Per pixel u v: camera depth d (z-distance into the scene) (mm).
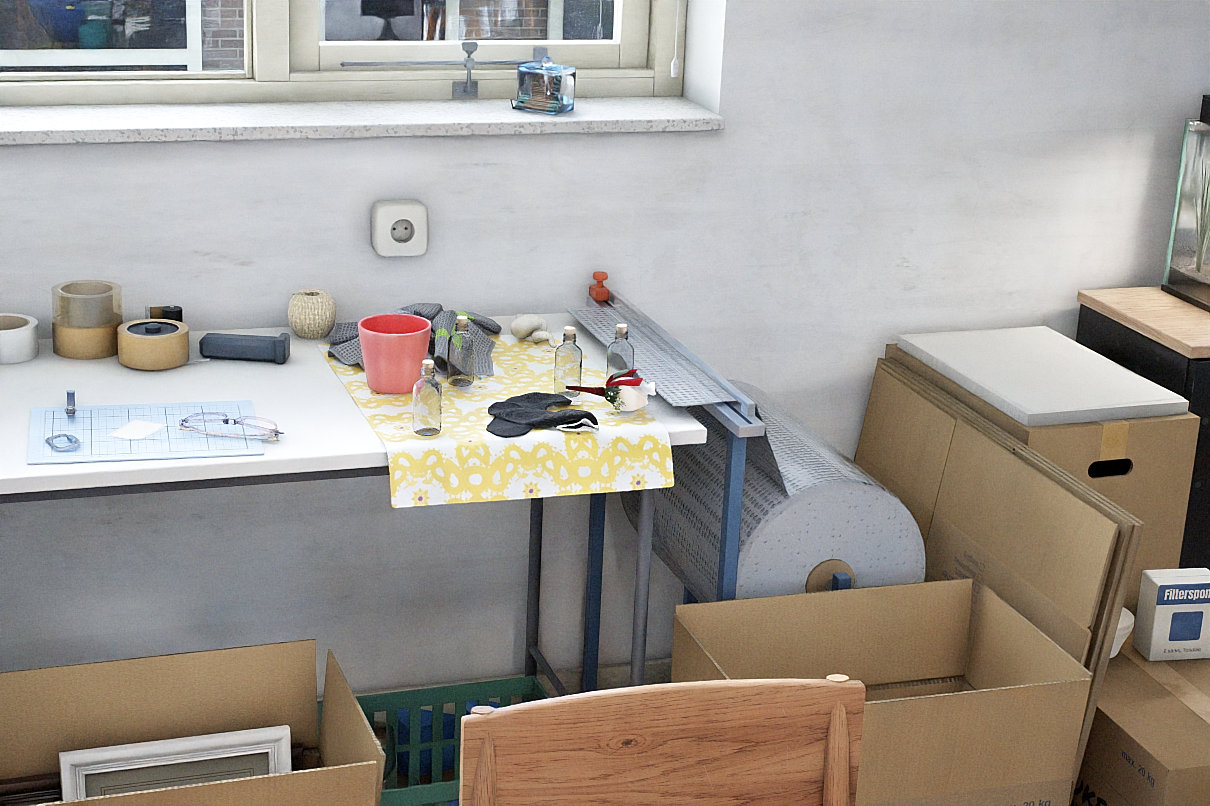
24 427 2694
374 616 3451
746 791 1982
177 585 3318
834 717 1961
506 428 2744
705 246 3429
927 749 2664
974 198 3567
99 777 2617
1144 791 2862
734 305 3482
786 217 3460
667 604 3630
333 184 3188
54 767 2626
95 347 2985
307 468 2638
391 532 3411
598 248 3367
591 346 3162
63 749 2625
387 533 3409
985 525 3134
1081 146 3603
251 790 2357
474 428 2763
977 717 2667
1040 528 2992
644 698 1924
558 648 3586
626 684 3638
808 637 2946
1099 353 3621
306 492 3339
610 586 3580
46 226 3066
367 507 3382
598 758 1929
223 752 2662
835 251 3512
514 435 2726
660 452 2774
